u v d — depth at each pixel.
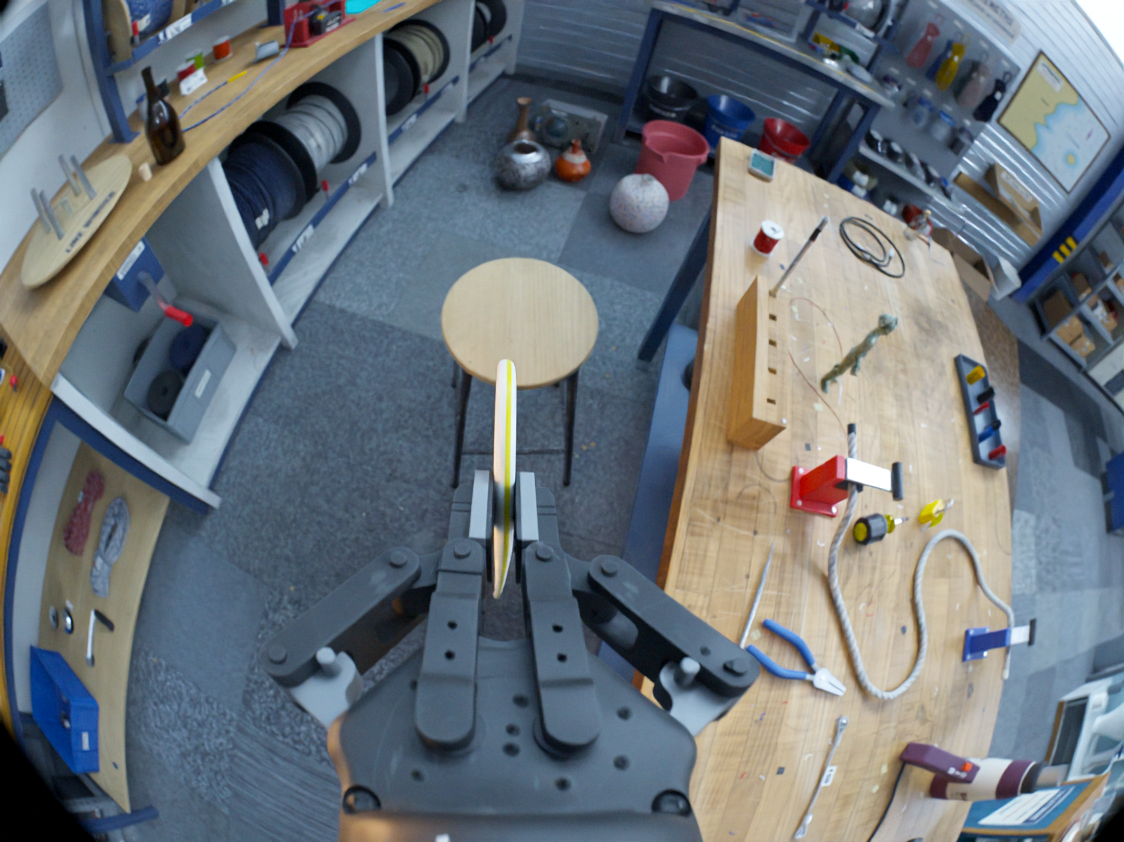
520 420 1.505
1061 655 1.244
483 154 2.158
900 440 0.658
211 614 0.931
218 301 1.305
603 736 0.079
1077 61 1.102
